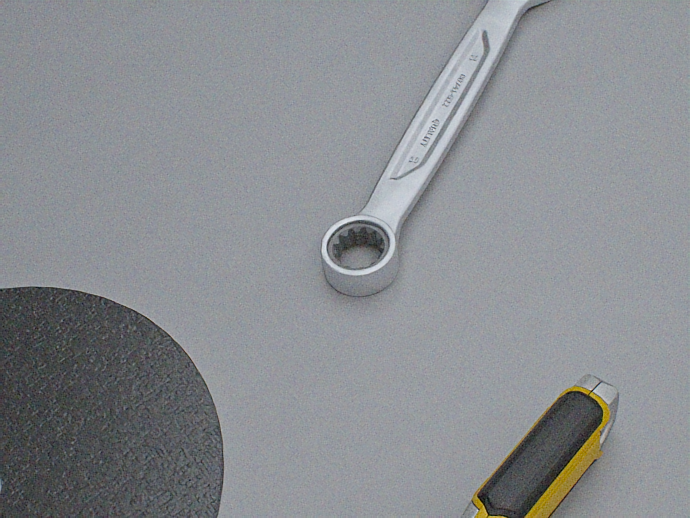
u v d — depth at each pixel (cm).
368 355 67.9
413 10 81.8
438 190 73.5
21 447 67.1
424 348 67.8
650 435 63.5
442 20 81.0
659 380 65.1
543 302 68.5
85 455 66.3
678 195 71.3
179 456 65.6
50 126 79.9
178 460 65.5
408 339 68.2
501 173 73.7
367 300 69.9
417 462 64.1
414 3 82.1
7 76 82.8
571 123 75.1
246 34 82.4
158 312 71.1
